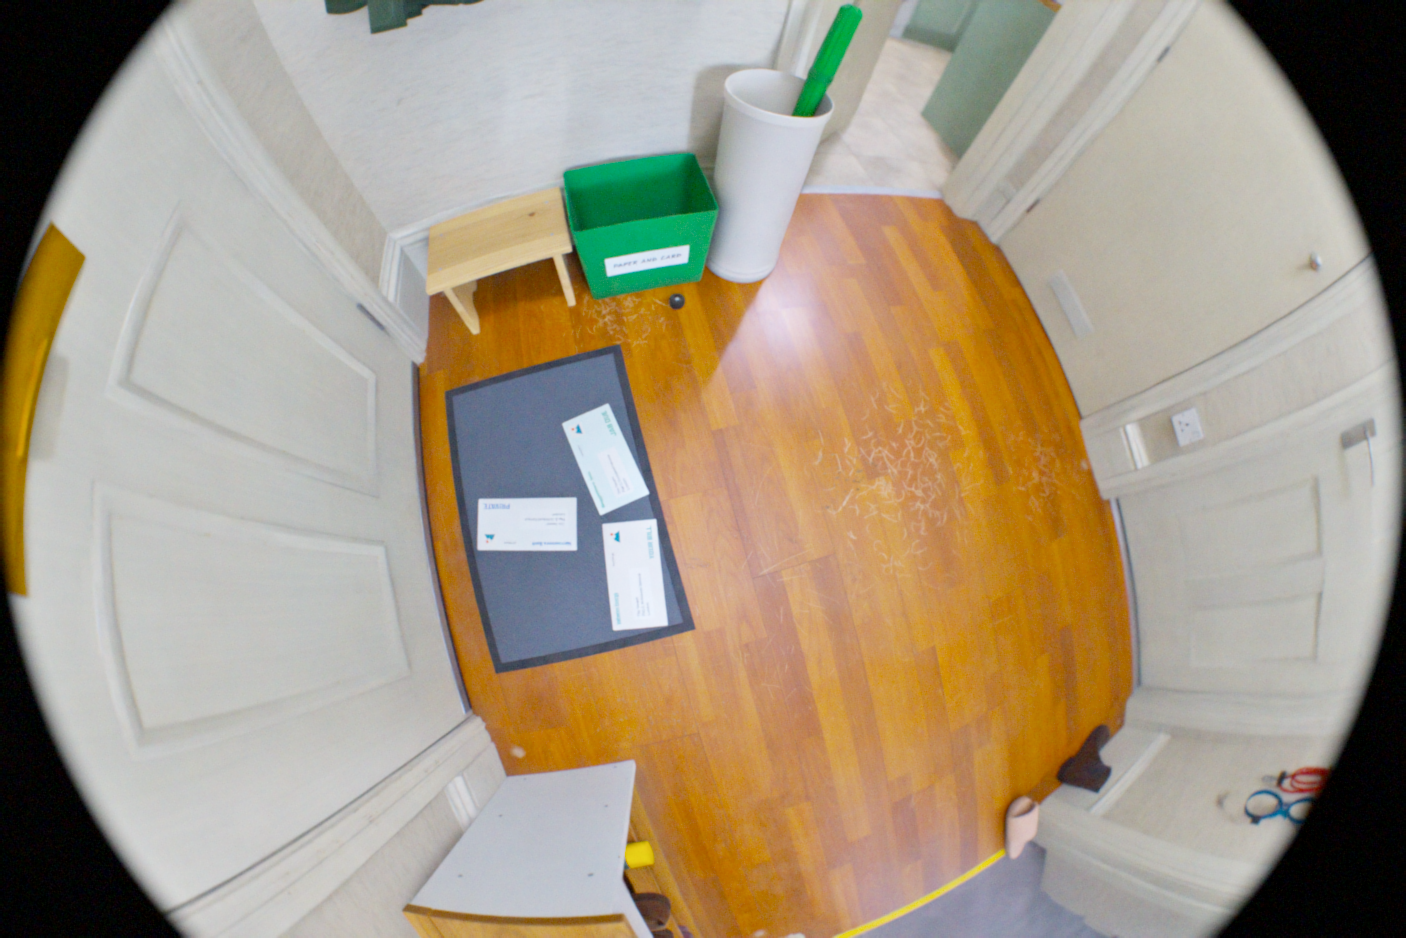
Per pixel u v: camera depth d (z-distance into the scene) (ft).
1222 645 1.737
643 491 2.914
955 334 3.512
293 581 1.251
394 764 1.430
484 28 1.319
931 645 2.835
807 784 2.525
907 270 3.637
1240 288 1.219
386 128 1.669
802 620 2.819
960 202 3.823
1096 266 2.723
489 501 2.803
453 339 3.088
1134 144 1.650
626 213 3.137
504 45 1.485
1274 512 1.264
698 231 2.719
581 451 2.941
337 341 1.870
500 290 3.223
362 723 1.356
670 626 2.731
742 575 2.861
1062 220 2.901
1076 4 0.997
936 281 3.649
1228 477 1.818
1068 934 1.746
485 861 1.308
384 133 1.696
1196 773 1.255
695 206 2.989
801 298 3.422
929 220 3.879
